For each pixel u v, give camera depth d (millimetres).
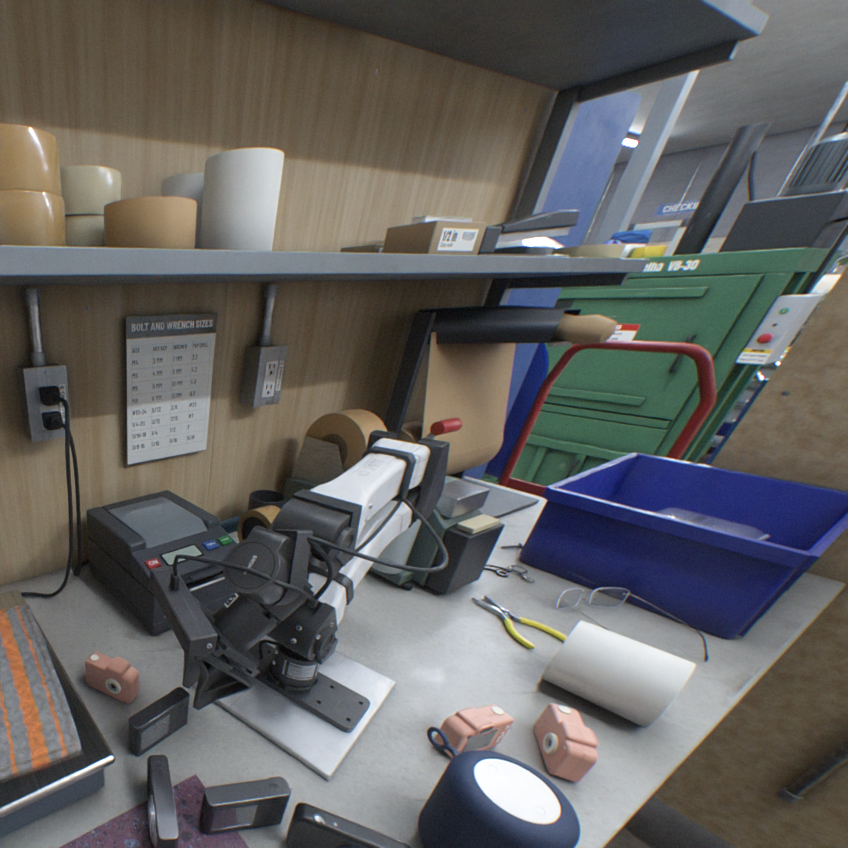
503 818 375
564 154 1131
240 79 703
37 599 869
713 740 1052
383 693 632
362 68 783
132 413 860
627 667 564
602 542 819
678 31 768
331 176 848
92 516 854
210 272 518
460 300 1175
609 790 513
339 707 600
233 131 732
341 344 1051
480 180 1022
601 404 2509
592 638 596
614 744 564
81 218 564
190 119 696
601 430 2535
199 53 662
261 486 1144
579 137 1129
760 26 779
